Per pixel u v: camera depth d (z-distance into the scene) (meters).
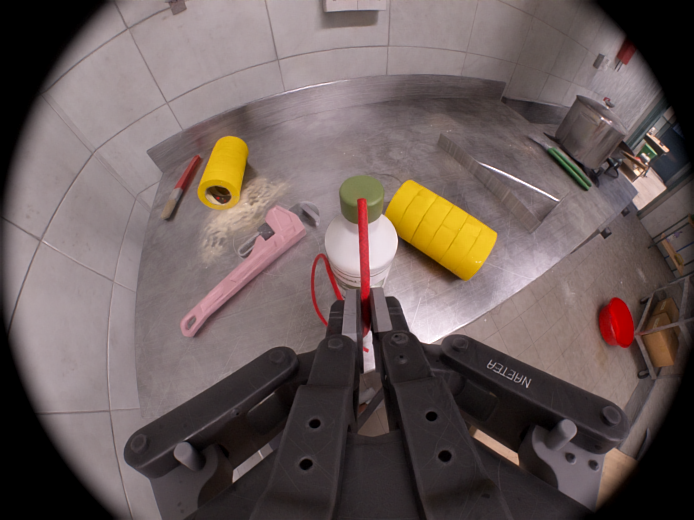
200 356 0.231
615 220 1.365
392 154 0.396
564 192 0.358
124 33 0.157
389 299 0.099
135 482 0.156
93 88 0.195
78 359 0.182
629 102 0.742
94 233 0.295
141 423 0.254
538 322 0.999
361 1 0.276
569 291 1.065
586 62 0.460
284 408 0.061
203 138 0.421
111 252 0.344
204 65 0.311
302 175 0.374
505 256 0.286
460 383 0.055
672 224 0.923
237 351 0.237
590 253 1.193
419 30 0.383
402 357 0.056
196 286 0.279
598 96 0.673
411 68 0.490
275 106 0.436
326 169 0.379
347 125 0.454
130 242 0.422
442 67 0.500
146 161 0.421
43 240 0.159
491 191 0.348
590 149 0.423
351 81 0.442
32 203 0.136
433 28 0.380
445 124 0.462
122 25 0.142
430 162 0.385
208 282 0.282
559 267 1.157
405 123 0.457
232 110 0.398
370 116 0.475
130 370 0.297
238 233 0.320
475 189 0.351
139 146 0.376
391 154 0.396
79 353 0.189
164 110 0.346
